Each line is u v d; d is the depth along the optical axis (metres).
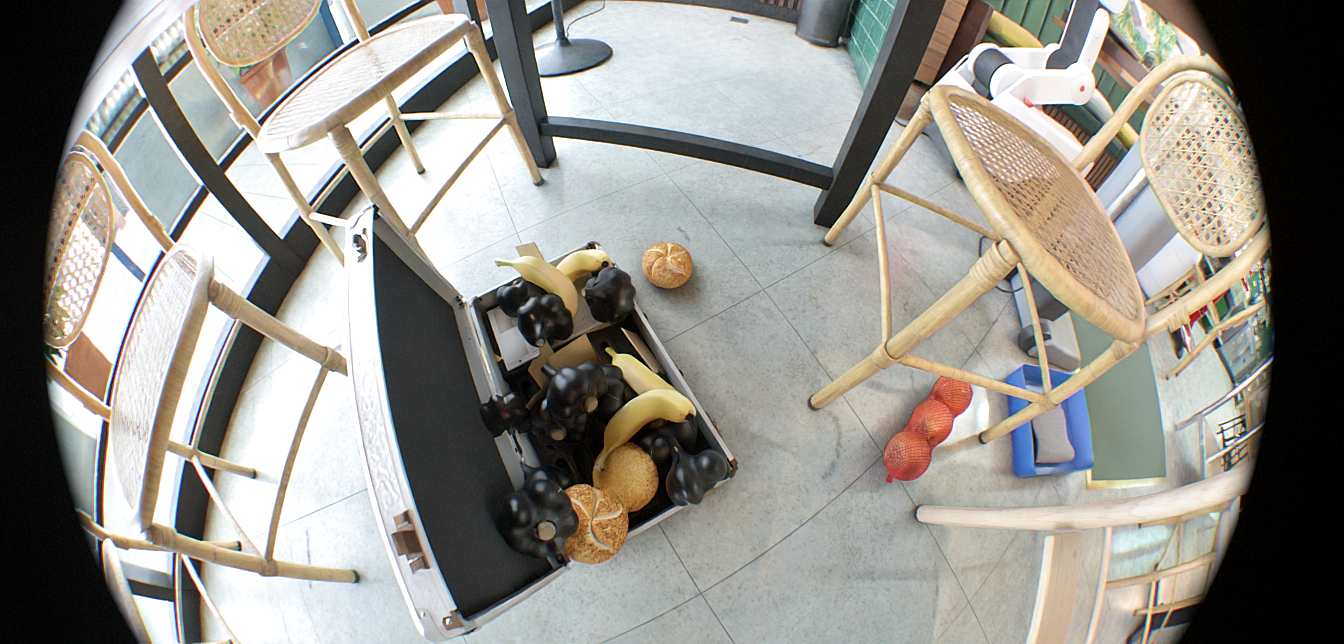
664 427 0.485
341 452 0.521
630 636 0.414
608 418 0.503
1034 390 0.588
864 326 0.680
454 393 0.414
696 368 0.636
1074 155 0.606
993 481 0.501
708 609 0.437
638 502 0.435
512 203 0.834
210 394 0.340
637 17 1.562
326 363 0.387
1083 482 0.449
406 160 0.952
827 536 0.488
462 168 0.592
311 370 0.599
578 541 0.369
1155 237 0.237
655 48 1.316
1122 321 0.173
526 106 0.729
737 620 0.427
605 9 1.659
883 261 0.492
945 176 0.967
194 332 0.169
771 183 0.879
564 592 0.446
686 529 0.503
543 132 0.801
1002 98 0.669
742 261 0.752
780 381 0.624
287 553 0.387
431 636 0.154
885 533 0.481
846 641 0.391
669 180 0.873
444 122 1.052
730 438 0.575
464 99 1.130
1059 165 0.321
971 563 0.425
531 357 0.573
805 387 0.618
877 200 0.560
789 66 1.280
